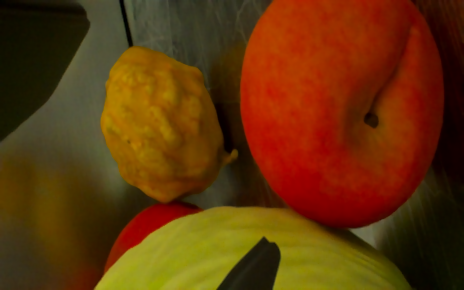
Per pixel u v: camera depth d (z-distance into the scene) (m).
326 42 0.198
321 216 0.216
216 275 0.192
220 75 0.371
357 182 0.205
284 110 0.204
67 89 0.443
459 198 0.237
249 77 0.219
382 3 0.205
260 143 0.217
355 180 0.204
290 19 0.208
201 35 0.384
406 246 0.262
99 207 0.432
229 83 0.363
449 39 0.233
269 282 0.072
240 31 0.348
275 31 0.211
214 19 0.370
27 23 0.073
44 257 0.406
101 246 0.425
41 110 0.430
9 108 0.082
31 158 0.419
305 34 0.202
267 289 0.070
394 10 0.206
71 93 0.444
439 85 0.213
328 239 0.211
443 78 0.237
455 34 0.230
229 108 0.366
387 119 0.208
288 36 0.205
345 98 0.197
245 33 0.344
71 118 0.439
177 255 0.202
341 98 0.197
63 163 0.428
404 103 0.204
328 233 0.216
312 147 0.202
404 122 0.205
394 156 0.205
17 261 0.398
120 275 0.212
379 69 0.199
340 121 0.200
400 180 0.205
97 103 0.451
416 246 0.257
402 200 0.214
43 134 0.427
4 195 0.405
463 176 0.234
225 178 0.379
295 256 0.200
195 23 0.389
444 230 0.244
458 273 0.241
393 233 0.267
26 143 0.420
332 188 0.206
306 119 0.200
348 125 0.203
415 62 0.204
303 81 0.200
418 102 0.204
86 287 0.414
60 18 0.079
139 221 0.357
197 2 0.384
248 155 0.355
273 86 0.207
